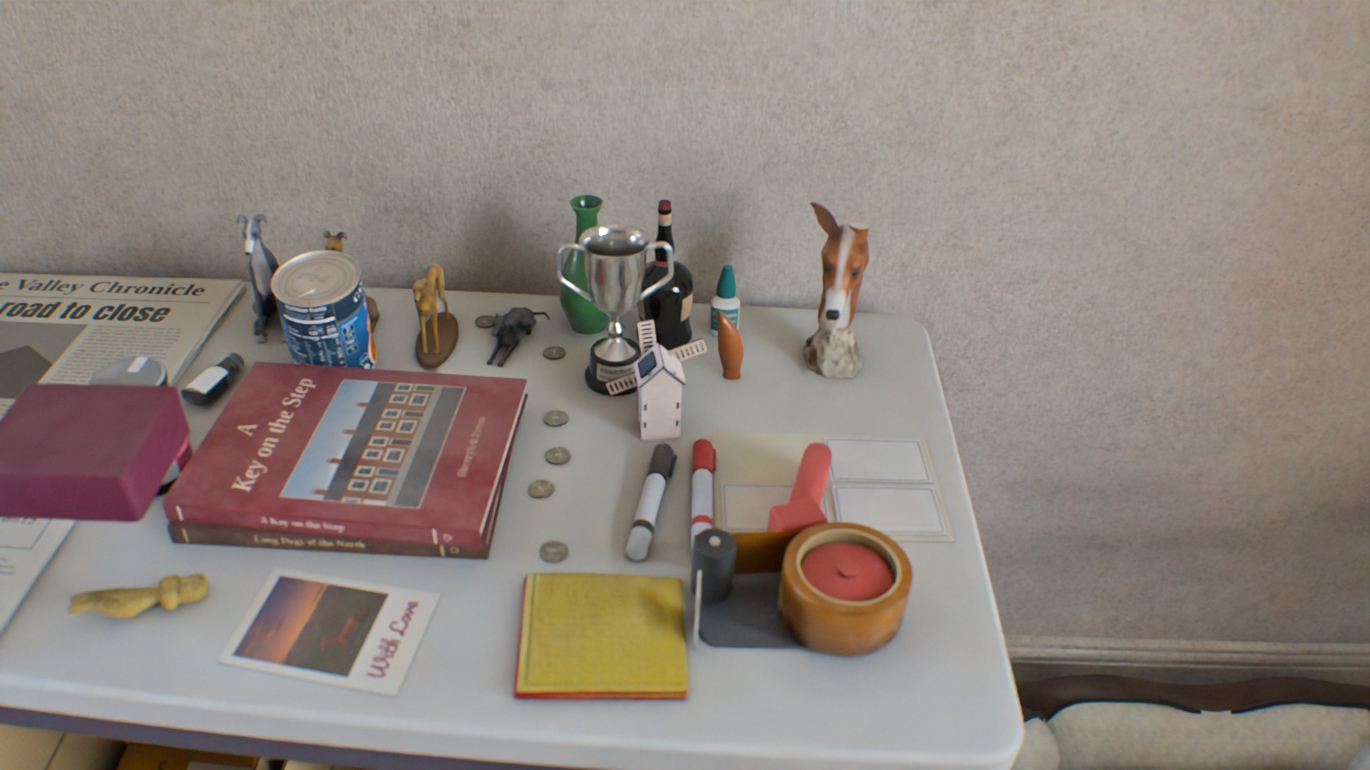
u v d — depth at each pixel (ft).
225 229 4.017
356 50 3.565
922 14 3.397
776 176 3.781
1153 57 3.425
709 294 4.092
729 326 3.472
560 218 3.927
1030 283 3.982
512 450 3.240
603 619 2.657
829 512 3.052
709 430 3.353
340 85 3.645
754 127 3.673
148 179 3.897
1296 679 4.783
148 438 2.363
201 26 3.526
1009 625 5.132
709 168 3.776
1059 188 3.740
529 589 2.734
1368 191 3.652
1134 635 5.143
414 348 3.676
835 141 3.687
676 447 3.278
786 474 3.184
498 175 3.833
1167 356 4.143
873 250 3.938
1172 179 3.686
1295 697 4.672
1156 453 4.442
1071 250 3.887
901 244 3.916
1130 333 4.089
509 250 4.019
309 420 3.114
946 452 3.299
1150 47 3.405
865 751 2.396
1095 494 4.598
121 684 2.447
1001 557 4.855
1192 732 4.686
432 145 3.771
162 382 2.872
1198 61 3.419
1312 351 4.085
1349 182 3.637
